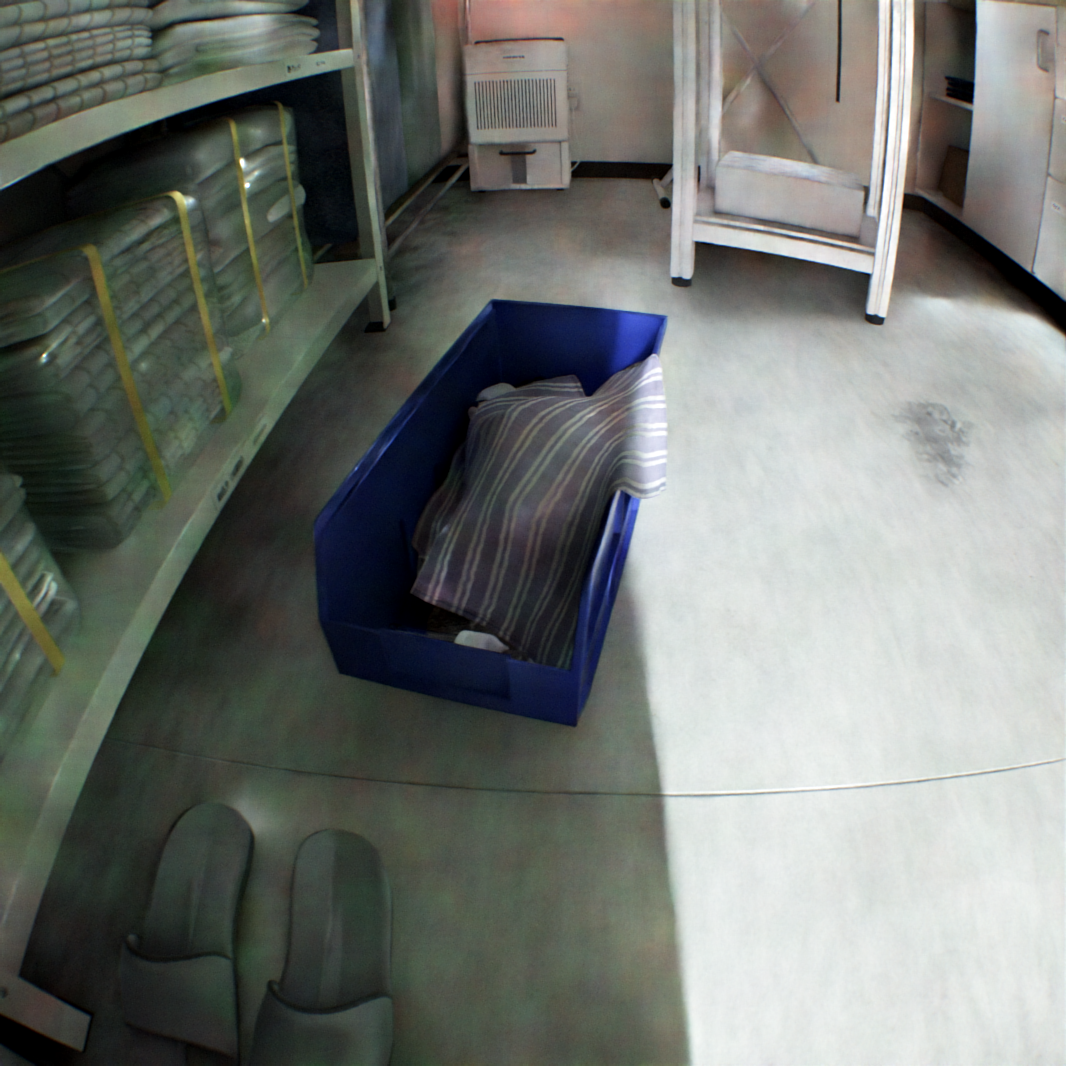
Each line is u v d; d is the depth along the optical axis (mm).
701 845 500
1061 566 702
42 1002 311
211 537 798
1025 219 1320
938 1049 337
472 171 1956
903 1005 373
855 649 636
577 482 598
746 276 1390
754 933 440
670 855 496
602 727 590
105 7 390
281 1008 352
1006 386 1049
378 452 602
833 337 1163
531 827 521
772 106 1909
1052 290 1288
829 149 1978
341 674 640
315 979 407
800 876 470
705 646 652
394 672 571
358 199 1080
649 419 629
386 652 554
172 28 517
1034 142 1178
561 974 427
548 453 621
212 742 579
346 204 1175
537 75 1738
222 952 414
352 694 623
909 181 1997
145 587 544
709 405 978
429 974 428
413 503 683
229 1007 377
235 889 454
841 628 658
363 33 929
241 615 700
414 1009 406
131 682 629
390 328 1221
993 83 1275
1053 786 488
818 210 1178
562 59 1701
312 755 572
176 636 678
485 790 547
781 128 1957
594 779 552
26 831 359
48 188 782
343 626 545
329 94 1026
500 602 642
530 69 1726
